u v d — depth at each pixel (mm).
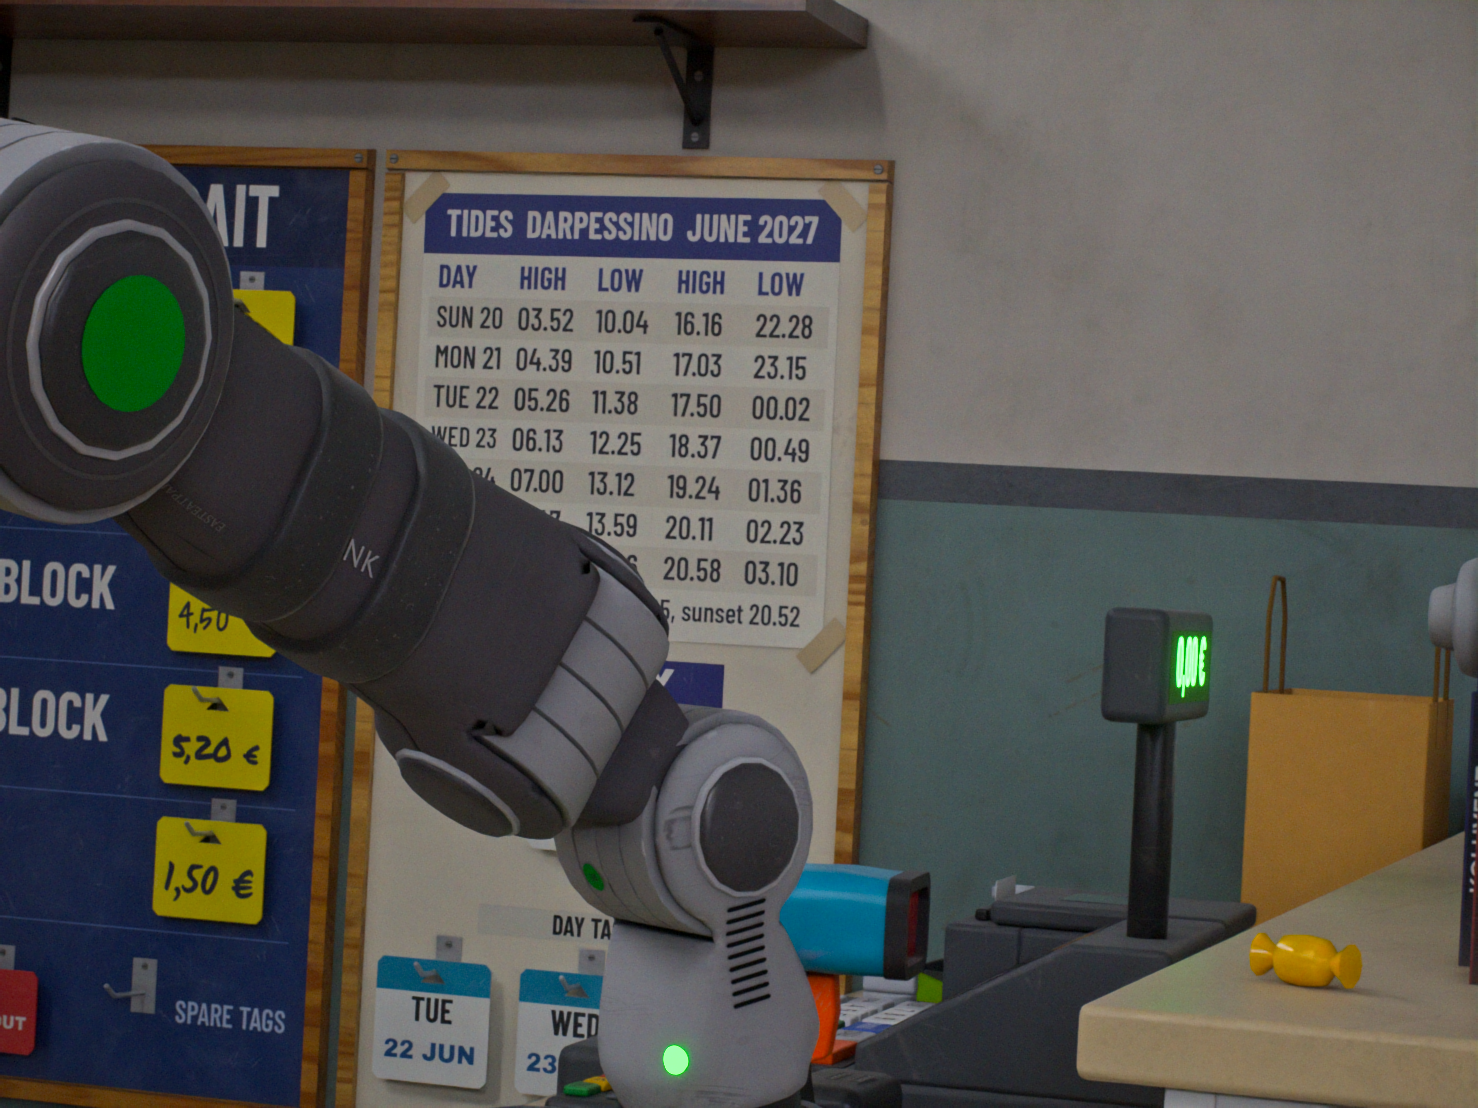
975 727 2840
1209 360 2792
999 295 2844
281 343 625
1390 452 2748
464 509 652
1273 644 2771
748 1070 709
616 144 2944
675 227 2917
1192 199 2799
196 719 3008
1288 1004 1278
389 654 648
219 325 590
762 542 2887
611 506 2927
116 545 3060
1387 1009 1280
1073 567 2820
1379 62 2759
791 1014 715
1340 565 2757
